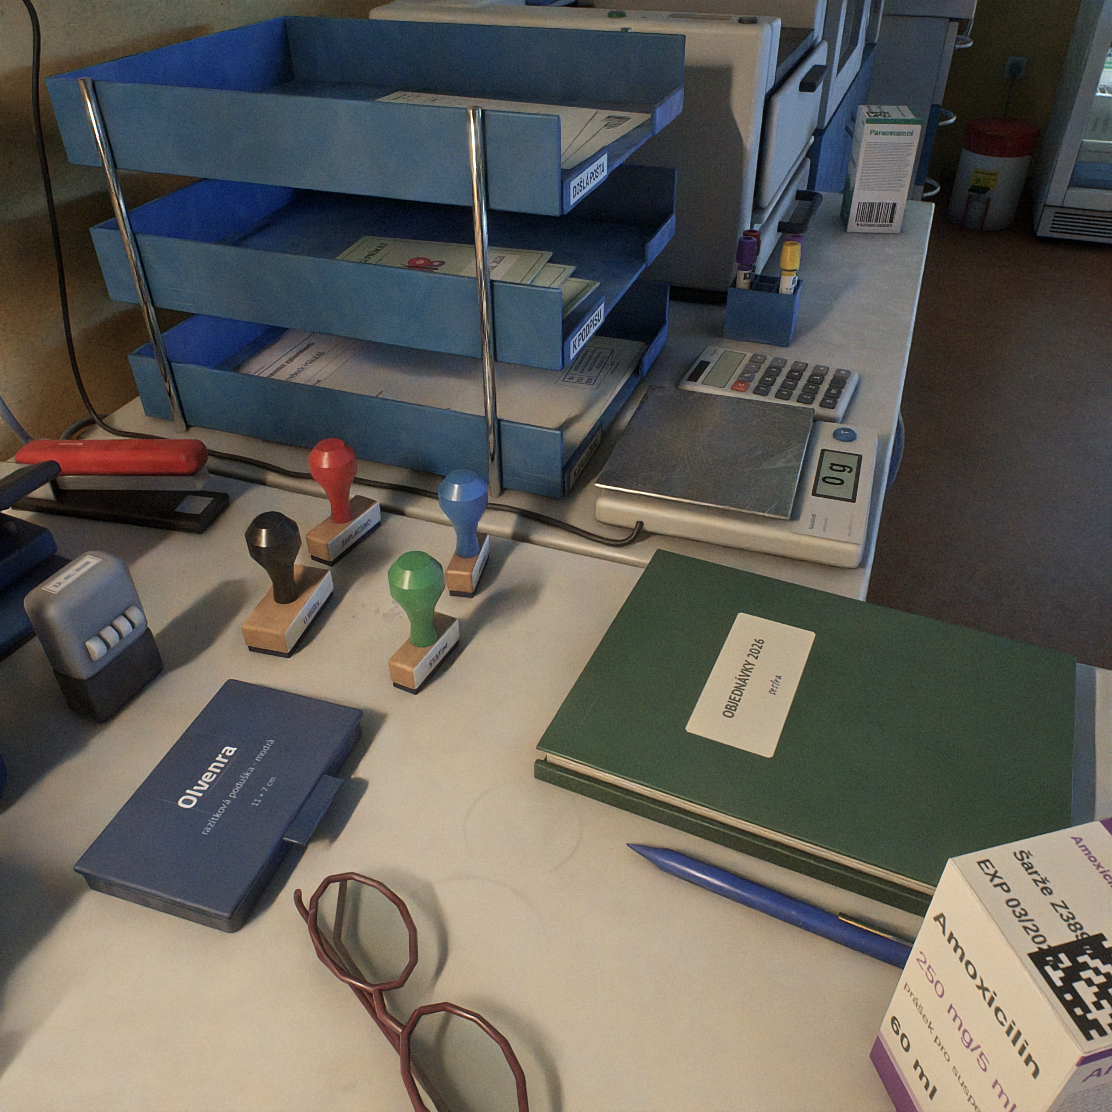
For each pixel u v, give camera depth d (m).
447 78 0.734
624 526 0.580
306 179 0.541
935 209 3.403
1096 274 2.892
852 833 0.386
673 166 0.806
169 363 0.662
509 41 0.702
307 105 0.514
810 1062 0.332
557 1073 0.330
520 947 0.368
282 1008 0.350
